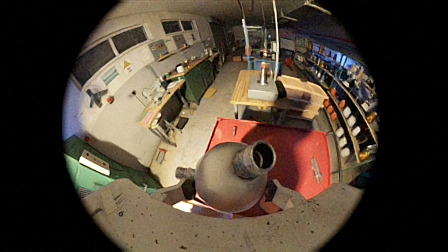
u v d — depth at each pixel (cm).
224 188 5.3
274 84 61.3
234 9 126.9
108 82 42.0
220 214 37.3
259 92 60.1
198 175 5.7
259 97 63.8
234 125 53.2
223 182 5.6
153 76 116.9
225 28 378.7
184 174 9.0
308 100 89.1
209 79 229.1
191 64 160.1
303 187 22.7
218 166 6.2
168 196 5.1
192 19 136.5
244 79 88.0
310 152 31.1
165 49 119.8
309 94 84.2
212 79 245.5
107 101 46.4
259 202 26.7
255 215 23.0
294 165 31.3
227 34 432.7
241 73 98.5
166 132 169.6
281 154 36.9
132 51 58.7
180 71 138.0
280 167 33.5
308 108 104.1
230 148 7.2
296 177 27.5
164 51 120.2
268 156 5.4
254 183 5.8
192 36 175.6
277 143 40.8
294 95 101.8
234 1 70.3
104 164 27.2
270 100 62.0
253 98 66.6
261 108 127.9
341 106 46.5
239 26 487.8
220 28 313.7
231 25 457.1
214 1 67.6
